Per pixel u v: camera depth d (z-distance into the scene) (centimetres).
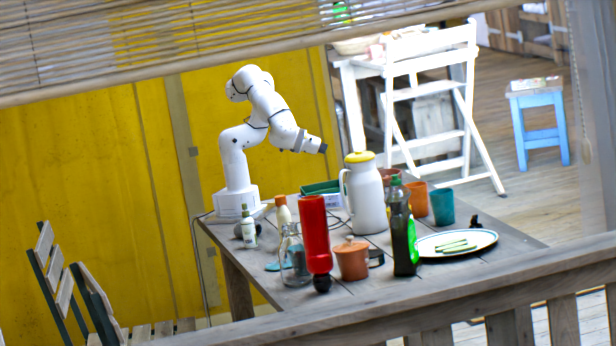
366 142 989.0
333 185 524.4
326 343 327.5
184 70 324.3
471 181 821.1
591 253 328.6
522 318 409.4
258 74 487.4
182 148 621.6
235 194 504.5
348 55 848.7
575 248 334.0
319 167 629.6
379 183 452.3
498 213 741.2
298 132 479.4
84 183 619.3
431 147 852.5
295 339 326.6
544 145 813.1
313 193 510.7
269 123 477.7
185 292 627.9
